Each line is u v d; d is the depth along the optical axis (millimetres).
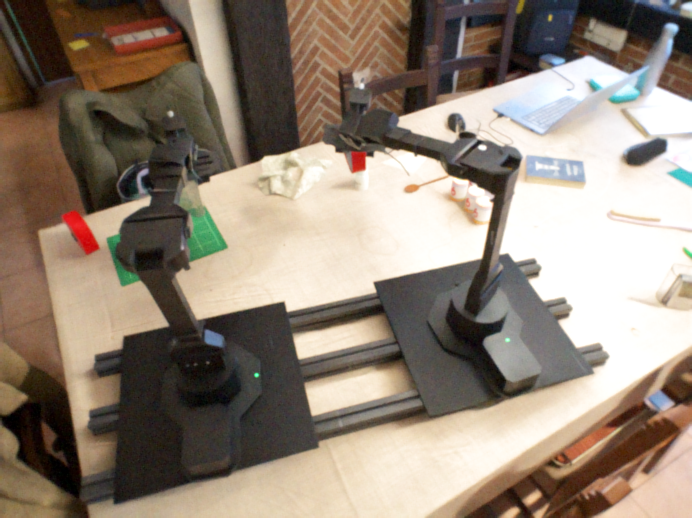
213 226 1499
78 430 1052
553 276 1339
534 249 1412
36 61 3708
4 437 874
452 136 1833
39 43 3649
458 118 1850
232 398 1030
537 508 1643
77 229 1350
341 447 1018
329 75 2802
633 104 1970
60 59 3774
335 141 1188
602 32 3076
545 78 2137
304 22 2541
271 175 1615
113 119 1805
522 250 1410
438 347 1126
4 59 3315
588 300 1279
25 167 3054
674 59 2829
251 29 2313
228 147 2124
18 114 3505
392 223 1500
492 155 886
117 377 1142
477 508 1217
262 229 1490
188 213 786
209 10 2296
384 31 2803
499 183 874
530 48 2935
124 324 1248
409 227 1486
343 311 1211
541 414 1061
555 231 1463
